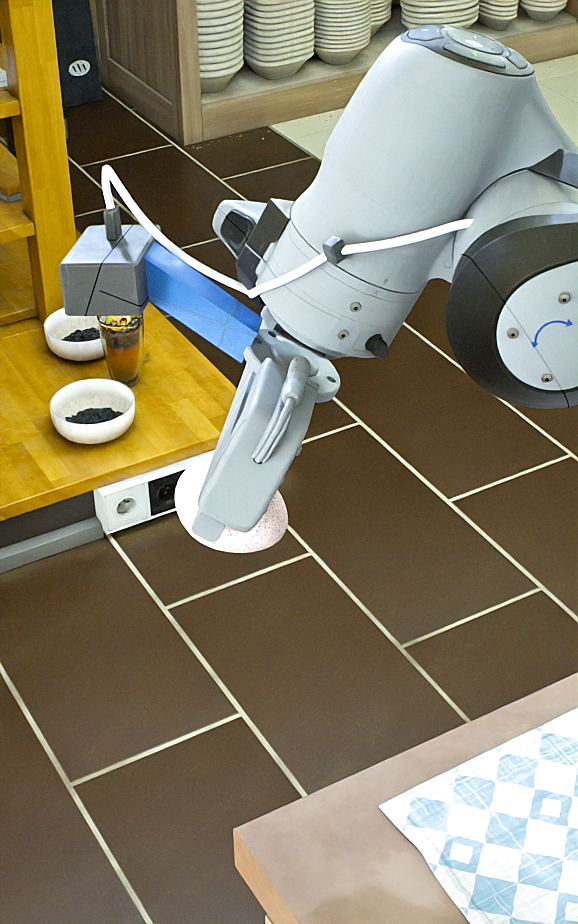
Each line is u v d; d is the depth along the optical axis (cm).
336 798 94.8
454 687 229.8
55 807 210.6
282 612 245.2
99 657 236.8
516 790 94.8
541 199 71.0
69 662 235.9
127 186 387.6
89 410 268.7
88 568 255.7
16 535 255.8
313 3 413.3
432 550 258.3
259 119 417.5
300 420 76.9
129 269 79.1
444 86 71.2
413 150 72.6
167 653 237.3
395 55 72.8
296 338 80.1
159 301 81.9
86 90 435.1
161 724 224.1
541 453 282.3
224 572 254.2
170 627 242.6
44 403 274.3
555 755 97.3
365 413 295.0
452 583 250.7
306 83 420.6
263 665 234.7
